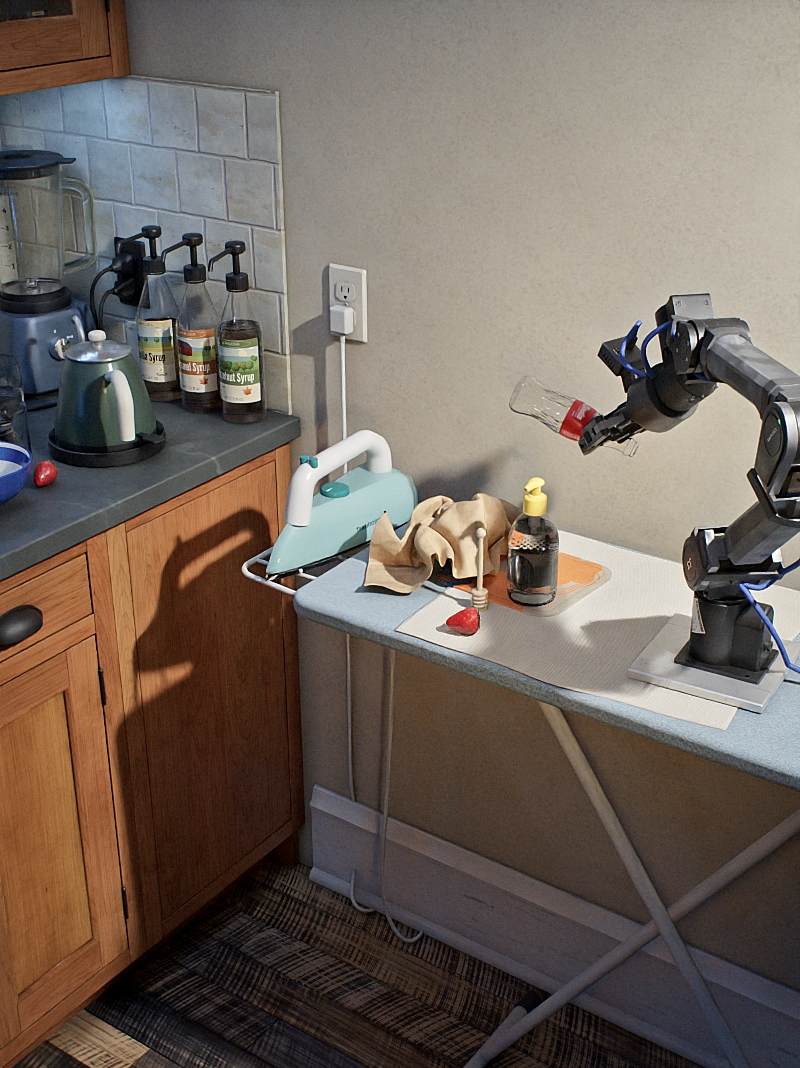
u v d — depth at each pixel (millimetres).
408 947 2537
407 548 1900
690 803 2156
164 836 2351
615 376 1970
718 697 1609
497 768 2361
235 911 2626
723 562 1598
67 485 2086
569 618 1790
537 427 2075
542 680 1657
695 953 2243
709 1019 1888
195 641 2293
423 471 2228
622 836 1872
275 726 2536
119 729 2194
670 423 1729
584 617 1793
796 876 2091
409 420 2208
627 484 2020
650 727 1586
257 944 2547
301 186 2169
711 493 1948
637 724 1594
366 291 2168
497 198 1979
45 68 2147
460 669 1720
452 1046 2329
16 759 2040
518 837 2389
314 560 1958
